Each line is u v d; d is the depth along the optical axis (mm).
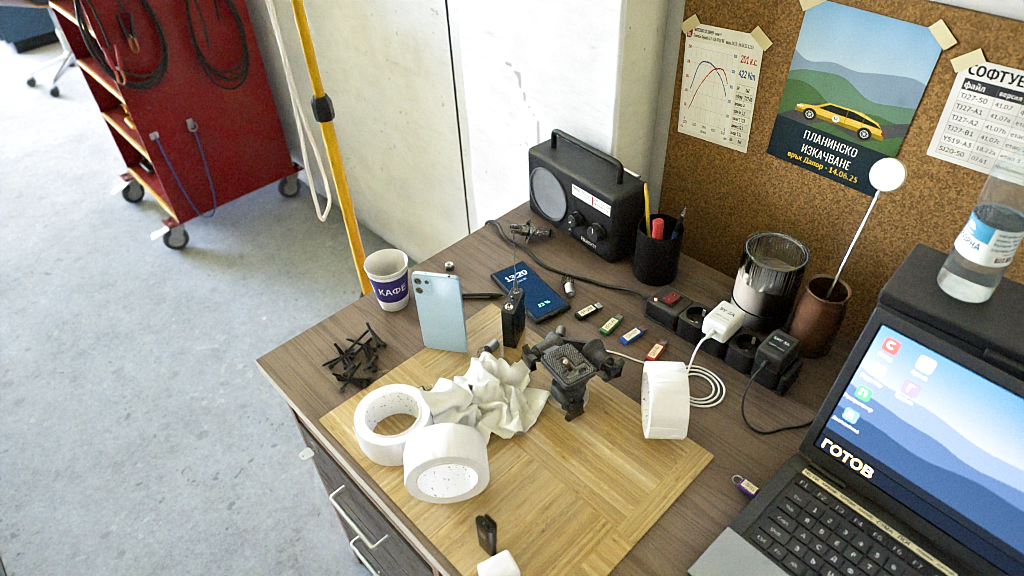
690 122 1190
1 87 4005
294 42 2277
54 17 3790
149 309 2275
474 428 876
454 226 2075
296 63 2350
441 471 846
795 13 952
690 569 730
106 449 1812
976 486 684
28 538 1601
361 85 2071
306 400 971
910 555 730
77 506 1671
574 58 1170
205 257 2500
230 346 2116
